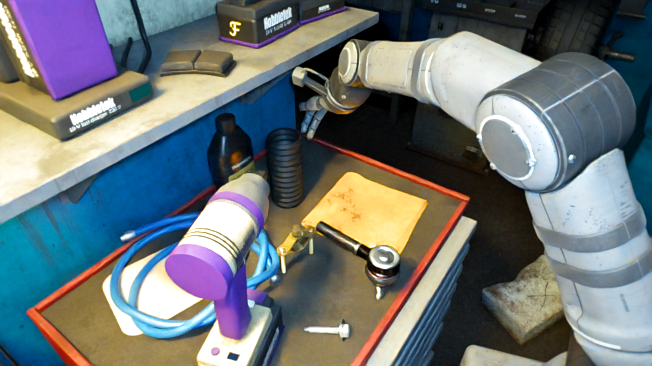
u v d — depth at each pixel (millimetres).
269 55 599
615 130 291
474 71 346
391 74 475
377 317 639
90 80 444
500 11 1843
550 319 1542
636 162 1746
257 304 575
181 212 818
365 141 2647
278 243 759
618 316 325
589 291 335
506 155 319
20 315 659
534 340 1577
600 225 307
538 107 283
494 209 2150
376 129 2760
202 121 825
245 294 494
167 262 396
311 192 871
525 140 295
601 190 300
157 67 566
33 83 429
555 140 283
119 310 646
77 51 423
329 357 589
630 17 2102
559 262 351
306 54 621
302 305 656
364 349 594
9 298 634
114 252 729
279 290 678
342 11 762
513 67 328
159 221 774
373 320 635
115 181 712
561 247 337
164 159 782
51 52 402
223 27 626
